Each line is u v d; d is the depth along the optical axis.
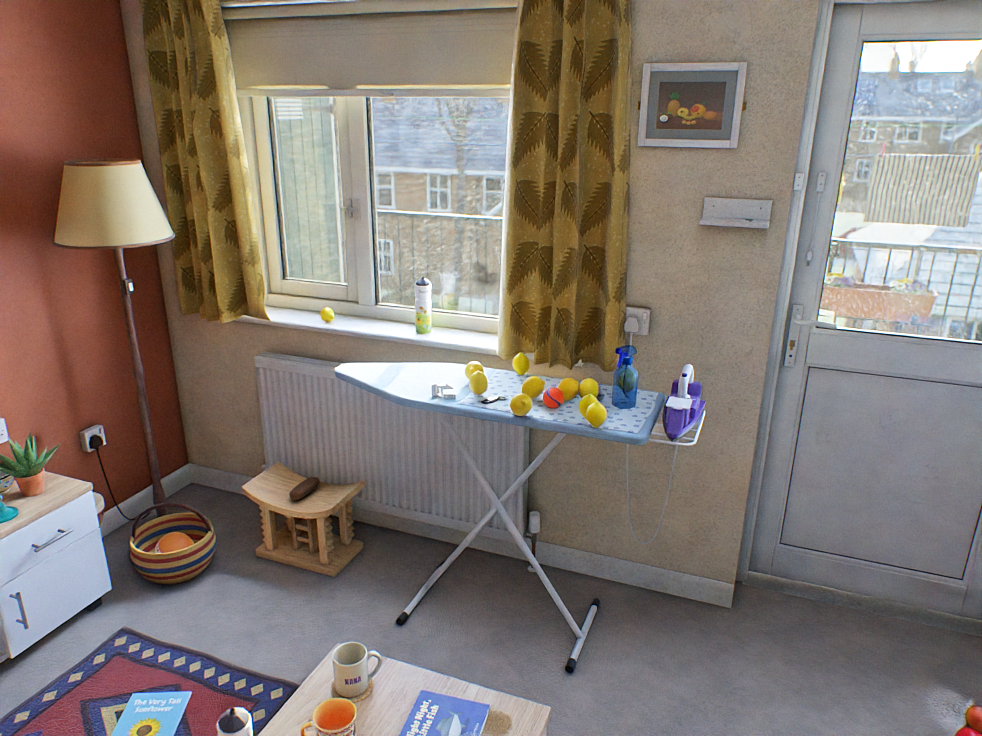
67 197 2.572
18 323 2.682
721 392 2.496
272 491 2.957
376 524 3.247
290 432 3.150
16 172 2.600
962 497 2.555
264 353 3.128
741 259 2.336
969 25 2.123
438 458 2.902
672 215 2.372
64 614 2.538
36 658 2.463
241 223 2.903
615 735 2.175
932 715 2.252
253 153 3.059
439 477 2.930
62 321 2.848
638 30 2.236
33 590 2.412
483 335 2.881
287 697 2.294
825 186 2.392
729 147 2.227
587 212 2.423
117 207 2.579
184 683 2.352
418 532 3.171
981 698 2.318
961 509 2.569
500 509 2.492
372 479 3.069
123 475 3.228
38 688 2.337
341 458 3.090
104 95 2.888
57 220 2.629
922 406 2.510
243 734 1.401
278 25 2.742
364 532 3.196
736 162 2.251
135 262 3.135
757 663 2.458
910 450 2.570
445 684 1.769
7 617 2.338
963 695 2.329
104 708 2.254
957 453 2.516
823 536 2.784
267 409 3.163
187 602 2.743
